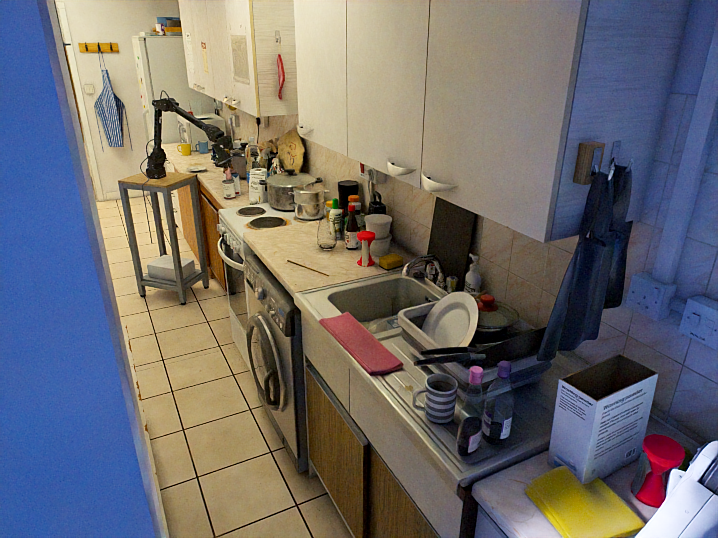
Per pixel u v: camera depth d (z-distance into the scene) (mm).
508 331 1574
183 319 3602
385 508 1659
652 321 1305
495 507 1092
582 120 1074
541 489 1115
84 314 302
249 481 2299
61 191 273
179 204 4648
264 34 2768
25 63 247
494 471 1180
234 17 2947
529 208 1178
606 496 1098
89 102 5722
